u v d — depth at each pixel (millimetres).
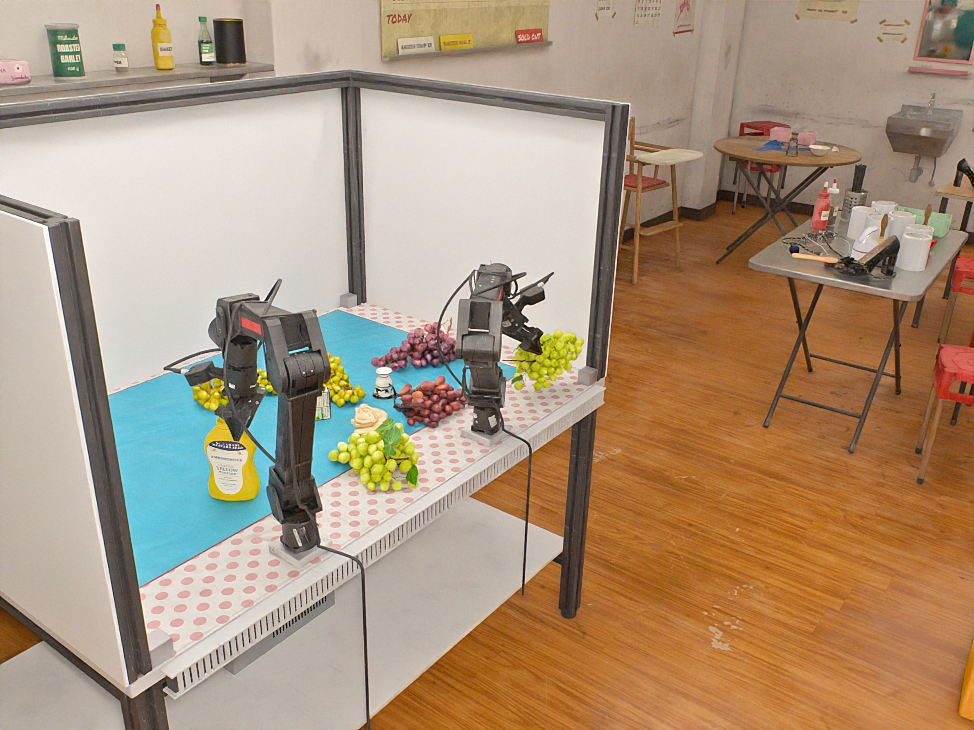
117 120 2026
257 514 1734
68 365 1106
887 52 6372
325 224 2634
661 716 2311
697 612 2687
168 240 2217
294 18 3270
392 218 2633
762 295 5303
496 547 2559
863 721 2314
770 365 4372
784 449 3612
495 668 2451
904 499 3295
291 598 1519
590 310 2269
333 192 2625
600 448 3578
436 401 2079
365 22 3757
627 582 2808
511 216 2374
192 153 2206
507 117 2283
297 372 1414
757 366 4357
